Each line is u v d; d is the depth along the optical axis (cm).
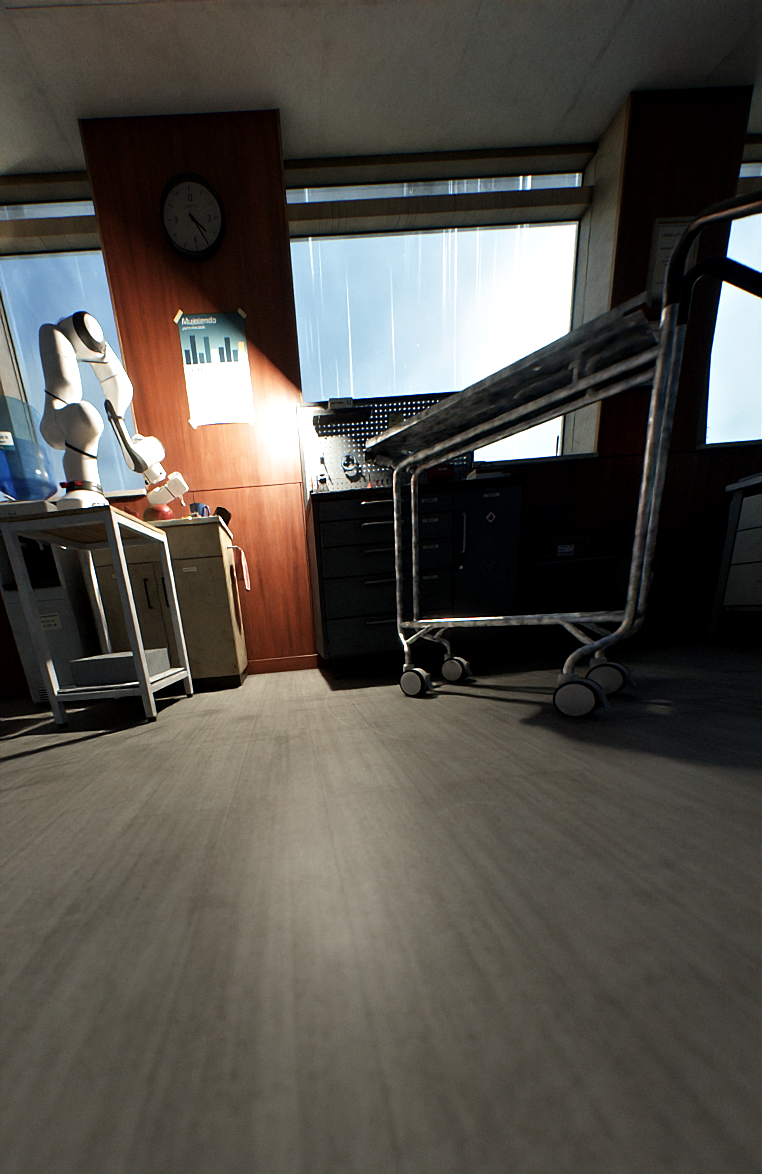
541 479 212.6
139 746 111.7
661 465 93.0
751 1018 29.6
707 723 89.4
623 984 33.0
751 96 175.0
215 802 72.9
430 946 38.3
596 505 217.8
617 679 115.2
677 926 38.0
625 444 210.4
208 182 169.5
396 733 102.4
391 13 143.3
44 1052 31.9
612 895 42.6
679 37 156.7
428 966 36.3
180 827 65.1
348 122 174.2
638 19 150.6
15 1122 27.4
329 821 62.7
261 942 40.7
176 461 200.2
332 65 155.5
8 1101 28.7
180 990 36.2
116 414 149.4
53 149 174.1
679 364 87.4
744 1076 26.3
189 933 42.7
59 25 138.9
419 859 51.5
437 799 66.5
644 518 89.6
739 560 173.0
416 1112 26.0
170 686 193.5
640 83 170.0
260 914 44.5
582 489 215.1
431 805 64.7
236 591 208.2
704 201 184.3
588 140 189.9
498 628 181.0
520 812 60.3
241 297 183.8
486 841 53.9
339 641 178.3
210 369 190.3
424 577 172.9
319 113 170.1
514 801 63.6
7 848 63.6
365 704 135.8
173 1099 27.9
